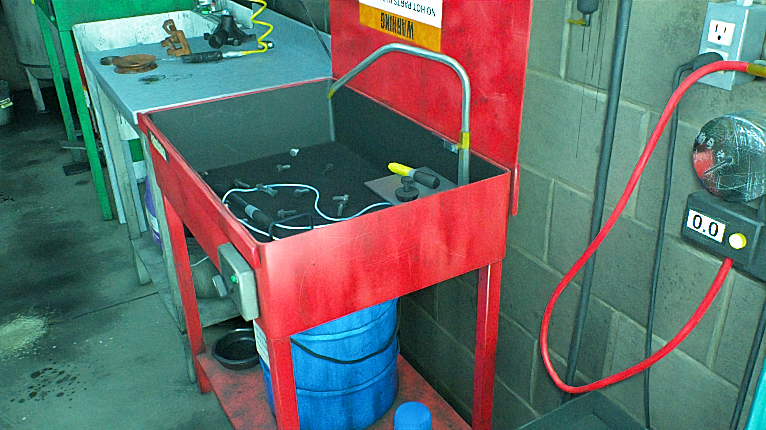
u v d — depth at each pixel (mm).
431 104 1574
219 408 2082
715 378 1177
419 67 1583
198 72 2061
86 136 2989
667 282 1212
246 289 1193
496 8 1310
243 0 2699
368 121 1849
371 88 1801
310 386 1684
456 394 2002
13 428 2029
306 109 1979
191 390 2155
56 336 2416
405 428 1653
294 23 2236
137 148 3143
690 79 887
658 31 1098
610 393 1419
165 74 2050
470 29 1392
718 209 846
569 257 1420
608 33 1185
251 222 1624
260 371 1995
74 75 2870
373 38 1734
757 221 810
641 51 1136
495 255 1441
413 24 1564
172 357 2299
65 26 2782
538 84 1369
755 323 1080
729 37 930
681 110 1098
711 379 1184
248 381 1959
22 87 4992
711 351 1171
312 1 2166
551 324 1530
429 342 2066
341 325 1605
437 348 2031
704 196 870
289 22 2269
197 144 1853
